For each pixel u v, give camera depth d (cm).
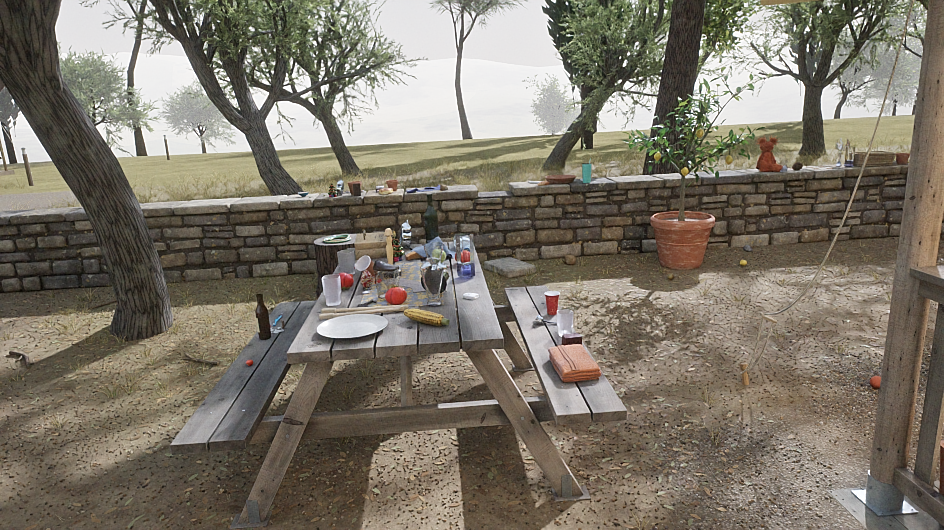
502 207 604.6
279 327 323.2
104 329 472.7
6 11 338.4
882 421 223.4
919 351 213.0
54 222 578.7
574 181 622.7
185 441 213.7
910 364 213.9
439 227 603.7
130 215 412.6
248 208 583.7
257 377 263.0
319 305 255.9
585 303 477.6
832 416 296.2
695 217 579.7
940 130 194.3
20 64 353.0
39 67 352.8
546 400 239.3
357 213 593.8
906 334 212.0
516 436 292.2
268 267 599.9
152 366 396.6
